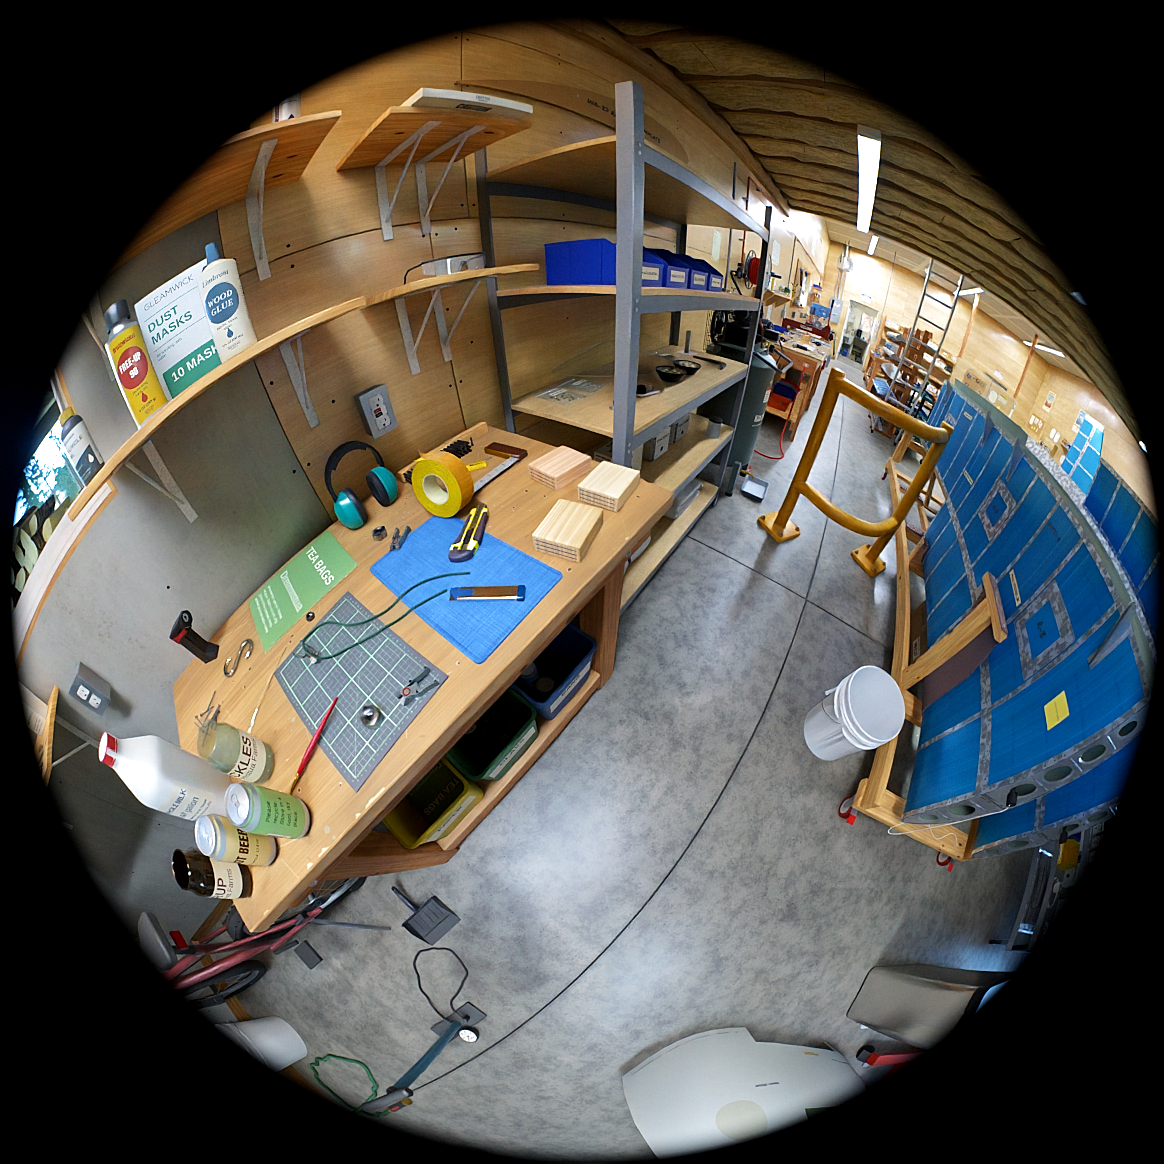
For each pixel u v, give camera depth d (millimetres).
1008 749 343
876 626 1487
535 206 553
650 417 859
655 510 664
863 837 855
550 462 713
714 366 1267
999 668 507
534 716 906
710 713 1282
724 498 2142
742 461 1992
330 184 193
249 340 221
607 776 1146
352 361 525
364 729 393
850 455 2728
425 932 721
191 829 407
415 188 325
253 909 178
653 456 1384
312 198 193
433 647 481
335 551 615
